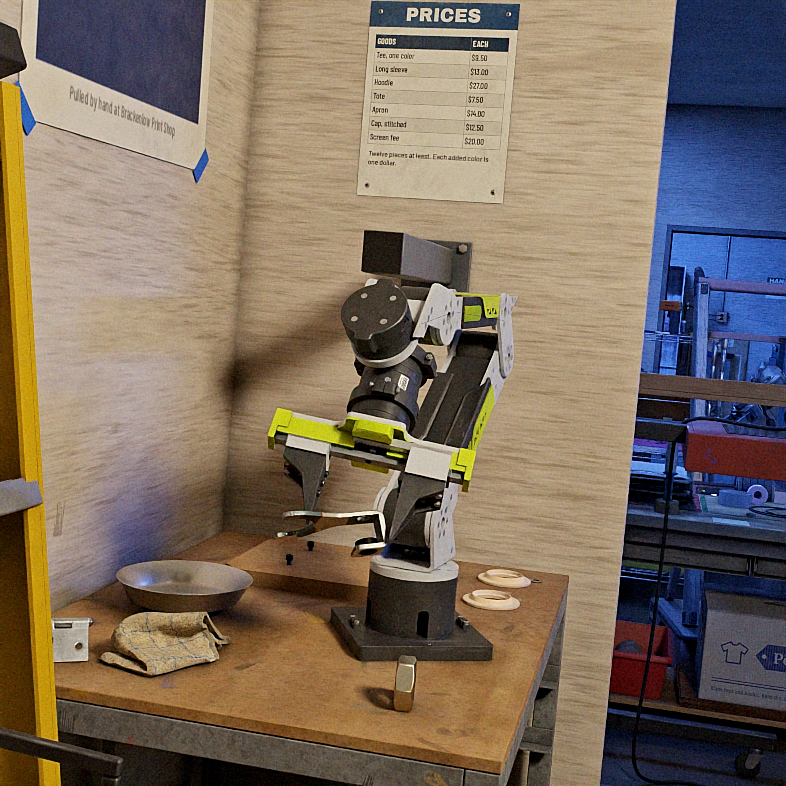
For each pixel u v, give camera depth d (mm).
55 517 1246
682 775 3429
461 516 1662
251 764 956
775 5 5706
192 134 1496
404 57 1641
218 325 1653
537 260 1615
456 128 1630
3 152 859
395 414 1030
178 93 1442
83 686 996
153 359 1450
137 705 977
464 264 1634
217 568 1322
